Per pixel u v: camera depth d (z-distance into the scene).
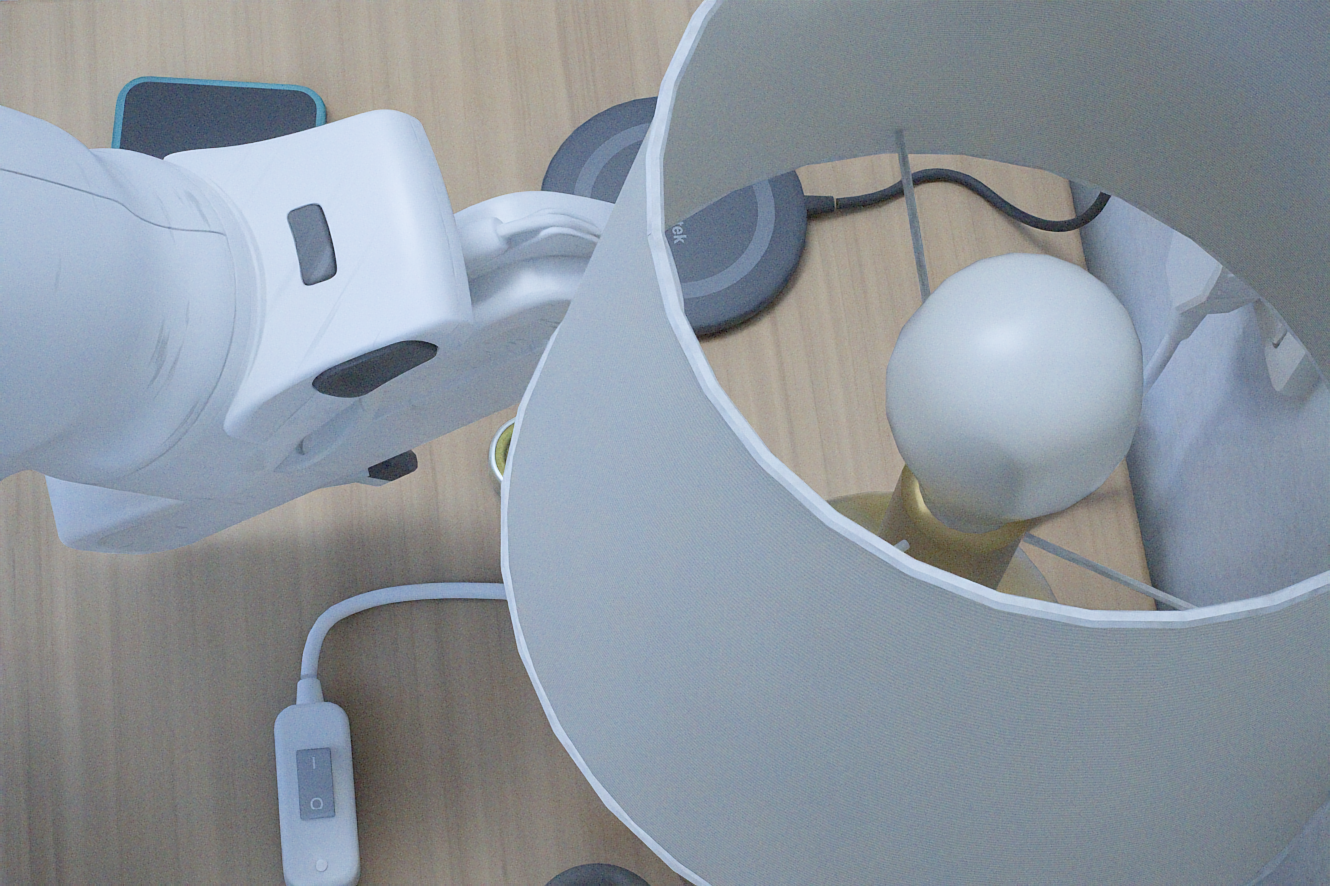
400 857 0.911
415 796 0.920
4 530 0.948
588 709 0.666
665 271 0.548
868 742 0.585
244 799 0.916
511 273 0.773
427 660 0.940
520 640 0.694
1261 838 0.657
